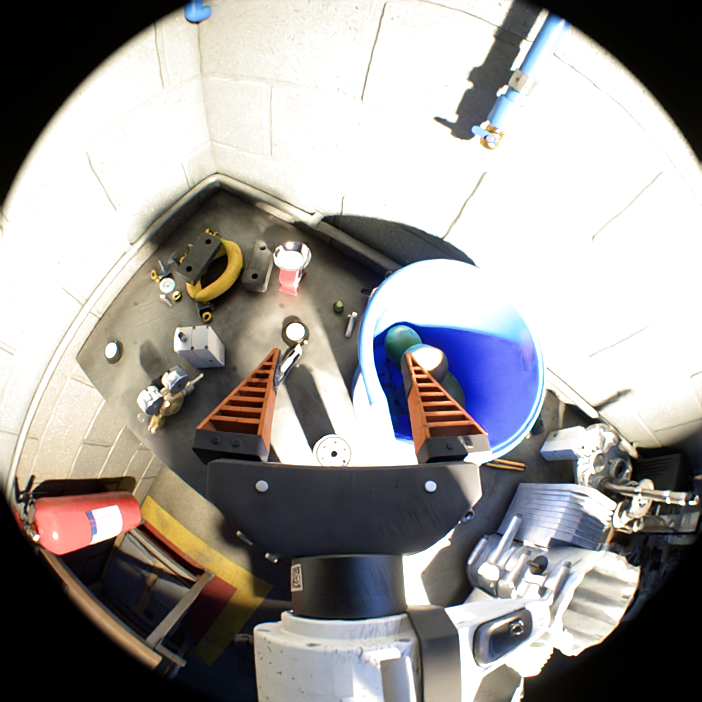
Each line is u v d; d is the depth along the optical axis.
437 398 0.185
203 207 0.668
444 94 0.268
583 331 0.458
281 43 0.262
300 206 0.623
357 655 0.056
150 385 0.461
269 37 0.252
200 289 0.571
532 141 0.261
